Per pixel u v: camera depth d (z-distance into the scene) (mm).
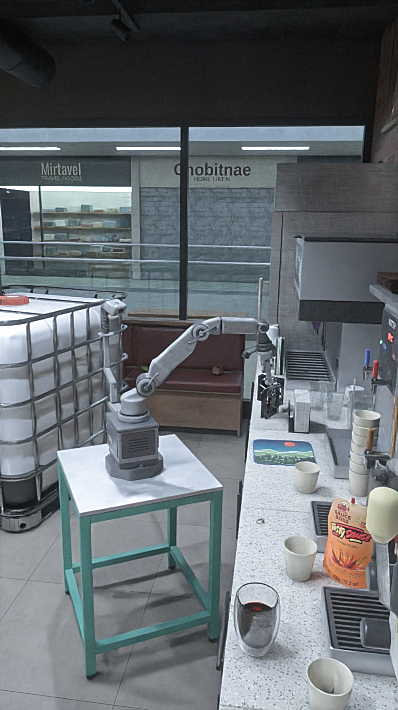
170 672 2068
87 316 3264
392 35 3419
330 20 3380
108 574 2630
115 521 3089
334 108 4062
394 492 522
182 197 4384
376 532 522
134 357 4685
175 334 4548
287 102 4096
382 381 1685
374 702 914
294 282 3055
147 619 2339
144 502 1934
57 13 3387
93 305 3293
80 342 3267
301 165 2991
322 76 4020
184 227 4441
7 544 2858
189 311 7411
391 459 1311
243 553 1317
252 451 1896
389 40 3616
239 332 2078
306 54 3998
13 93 4356
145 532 2986
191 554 2797
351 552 1184
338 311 2451
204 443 4179
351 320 2453
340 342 2497
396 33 3316
